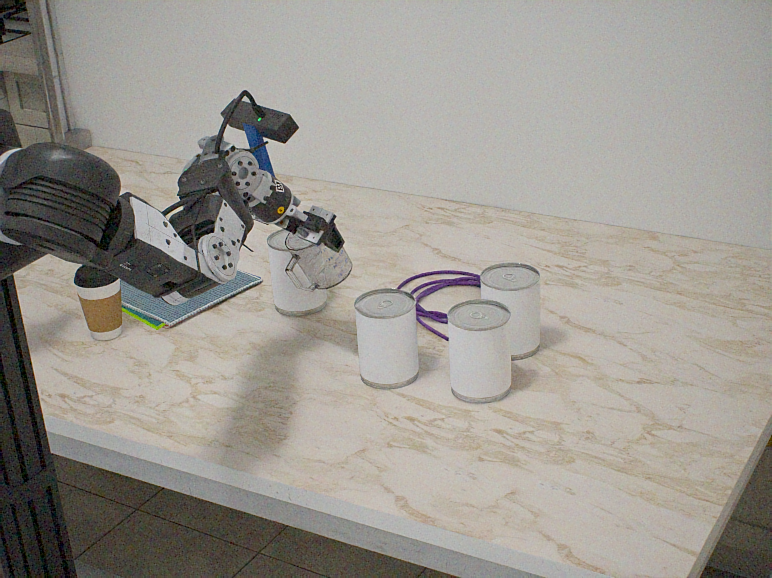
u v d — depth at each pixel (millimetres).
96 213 1258
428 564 1468
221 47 2376
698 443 1539
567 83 2062
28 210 1228
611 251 2039
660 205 2072
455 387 1661
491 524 1421
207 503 2807
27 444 1476
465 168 2225
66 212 1234
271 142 2413
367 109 2274
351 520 1485
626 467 1503
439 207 2243
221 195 1515
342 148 2337
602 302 1883
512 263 1765
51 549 1544
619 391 1657
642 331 1797
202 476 1584
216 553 2647
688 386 1658
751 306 1845
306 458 1560
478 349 1614
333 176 2374
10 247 1337
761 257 1988
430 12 2130
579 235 2102
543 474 1501
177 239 1389
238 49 2359
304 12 2253
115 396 1721
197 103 2462
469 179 2231
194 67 2428
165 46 2442
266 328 1872
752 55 1895
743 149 1963
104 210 1271
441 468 1524
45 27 2524
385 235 2148
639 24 1961
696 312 1838
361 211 2247
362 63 2239
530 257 2037
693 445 1536
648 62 1979
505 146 2167
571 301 1892
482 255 2054
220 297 1955
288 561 2609
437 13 2125
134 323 1912
